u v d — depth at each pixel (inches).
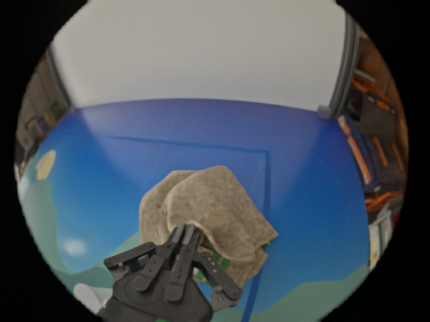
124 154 16.24
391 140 25.47
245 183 12.73
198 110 20.37
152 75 20.93
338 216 9.42
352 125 33.18
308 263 7.68
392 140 25.32
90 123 22.65
